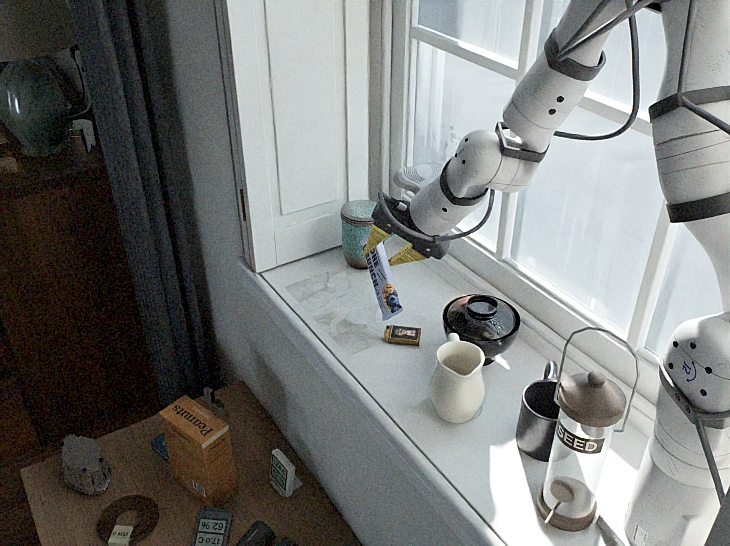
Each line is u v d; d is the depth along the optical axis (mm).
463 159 895
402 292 1332
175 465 1447
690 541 809
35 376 2117
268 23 1146
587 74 776
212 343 1920
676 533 804
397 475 1119
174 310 1731
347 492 1349
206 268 1731
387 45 1303
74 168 1909
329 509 1431
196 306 1752
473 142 886
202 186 1546
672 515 796
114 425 2325
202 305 1884
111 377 2267
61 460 1537
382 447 1092
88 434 2293
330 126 1307
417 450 1014
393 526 1201
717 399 683
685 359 706
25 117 1868
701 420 700
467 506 934
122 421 2340
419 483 1017
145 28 1369
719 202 675
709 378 682
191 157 1549
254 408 1665
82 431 2303
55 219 1921
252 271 1391
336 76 1267
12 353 2041
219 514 1370
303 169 1320
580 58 762
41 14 1731
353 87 1290
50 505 1440
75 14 1466
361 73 1285
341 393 1170
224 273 1609
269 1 1129
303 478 1495
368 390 1114
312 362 1243
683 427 734
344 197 1411
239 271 1505
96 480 1434
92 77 1535
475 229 1026
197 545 1341
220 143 1356
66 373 2170
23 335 2033
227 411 1624
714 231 699
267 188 1293
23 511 2048
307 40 1198
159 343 1858
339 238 1448
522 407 985
